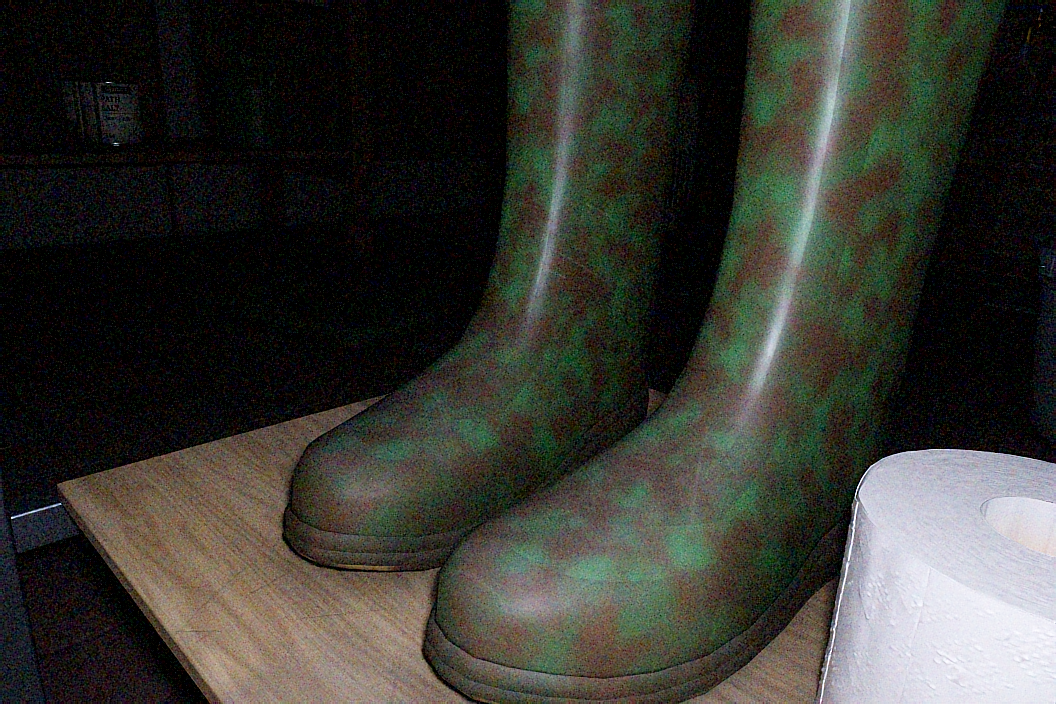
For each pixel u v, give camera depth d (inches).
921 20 11.24
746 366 12.65
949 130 12.57
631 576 10.81
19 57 72.10
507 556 10.92
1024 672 7.78
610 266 17.30
